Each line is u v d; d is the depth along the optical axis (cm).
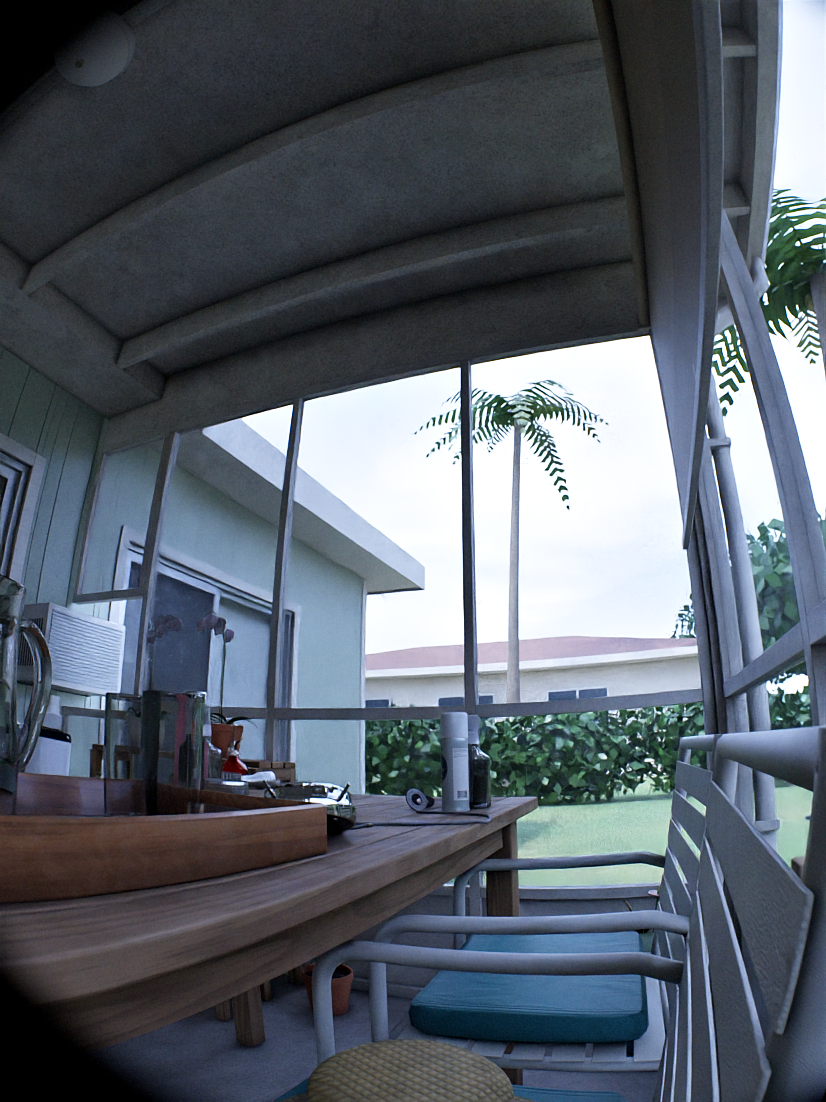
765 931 16.9
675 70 58.6
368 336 246.0
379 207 194.6
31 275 187.4
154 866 35.1
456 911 109.8
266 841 47.8
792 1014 12.2
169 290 222.3
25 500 229.5
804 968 12.6
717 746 53.7
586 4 121.0
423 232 207.7
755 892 20.5
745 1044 14.6
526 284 231.6
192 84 135.0
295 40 127.8
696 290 87.5
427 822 81.8
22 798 48.7
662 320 153.2
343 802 63.3
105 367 245.1
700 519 180.2
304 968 149.1
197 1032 114.6
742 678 126.6
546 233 193.4
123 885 31.9
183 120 147.0
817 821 14.3
